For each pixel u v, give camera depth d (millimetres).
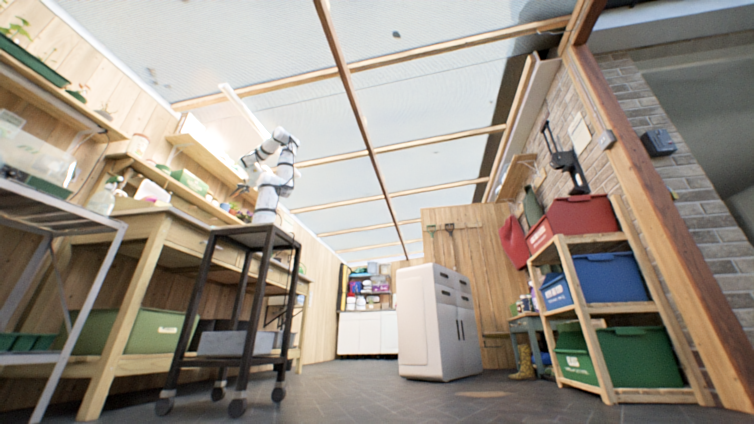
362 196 3823
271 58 1958
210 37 1796
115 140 1644
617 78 1857
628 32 1857
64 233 1404
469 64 2146
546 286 1692
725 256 1292
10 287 1268
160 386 1909
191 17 1684
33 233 1357
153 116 2025
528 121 2592
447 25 1867
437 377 1881
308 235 4478
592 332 1276
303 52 1941
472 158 3262
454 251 3462
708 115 2887
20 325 1267
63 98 1363
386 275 6074
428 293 2138
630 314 1537
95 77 1677
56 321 1412
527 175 2873
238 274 2178
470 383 1836
